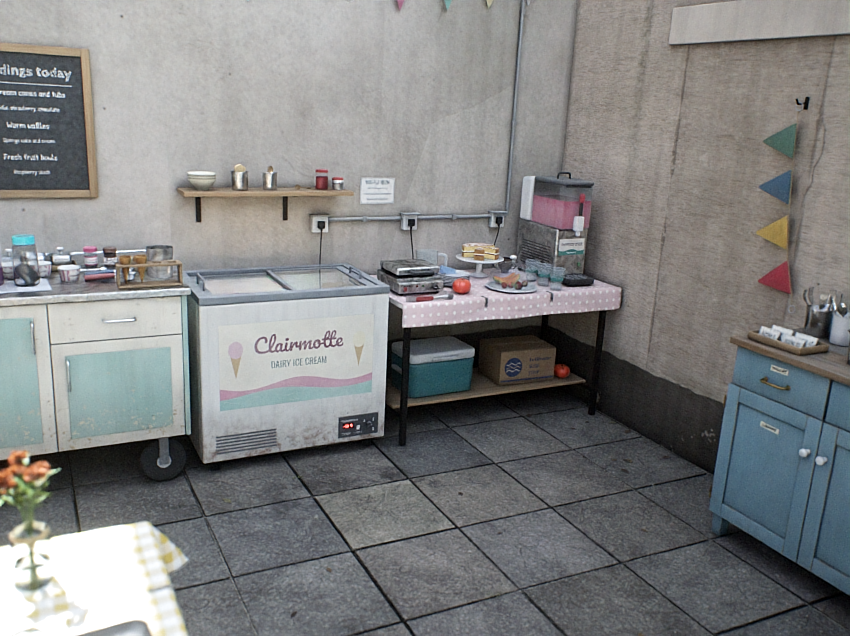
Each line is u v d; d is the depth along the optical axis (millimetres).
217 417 3601
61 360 3202
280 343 3642
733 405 3194
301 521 3308
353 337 3800
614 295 4367
